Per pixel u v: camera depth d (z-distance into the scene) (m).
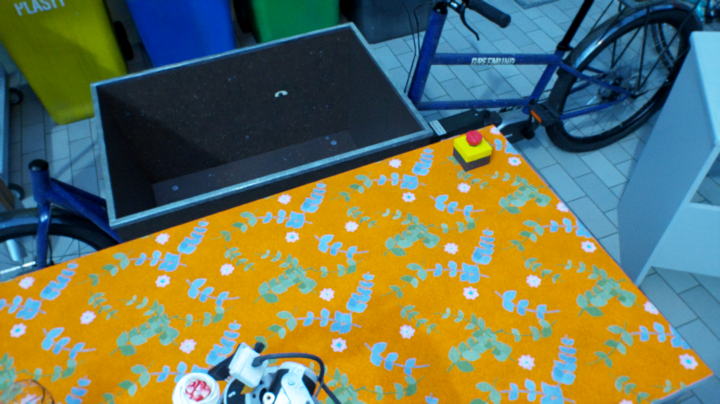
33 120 2.766
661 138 1.860
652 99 2.415
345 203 1.356
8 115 2.586
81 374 1.094
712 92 1.532
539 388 1.043
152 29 2.553
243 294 1.199
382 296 1.183
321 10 2.808
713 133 1.443
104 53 2.551
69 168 2.536
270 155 2.137
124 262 1.265
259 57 1.896
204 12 2.582
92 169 2.527
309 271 1.231
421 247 1.263
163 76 1.816
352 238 1.286
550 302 1.160
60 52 2.470
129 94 1.811
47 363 1.111
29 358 1.120
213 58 1.838
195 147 2.021
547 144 2.527
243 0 3.020
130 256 1.276
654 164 1.889
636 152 2.474
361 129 2.069
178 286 1.218
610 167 2.421
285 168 2.089
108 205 1.419
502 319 1.138
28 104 2.850
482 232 1.284
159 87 1.834
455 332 1.123
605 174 2.395
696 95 1.614
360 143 2.113
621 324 1.122
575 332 1.114
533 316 1.140
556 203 1.332
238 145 2.082
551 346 1.096
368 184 1.394
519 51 2.996
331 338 1.124
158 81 1.820
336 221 1.321
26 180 2.496
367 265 1.236
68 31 2.418
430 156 1.451
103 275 1.244
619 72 2.238
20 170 2.539
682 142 1.664
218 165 2.104
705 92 1.541
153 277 1.236
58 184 1.614
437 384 1.055
